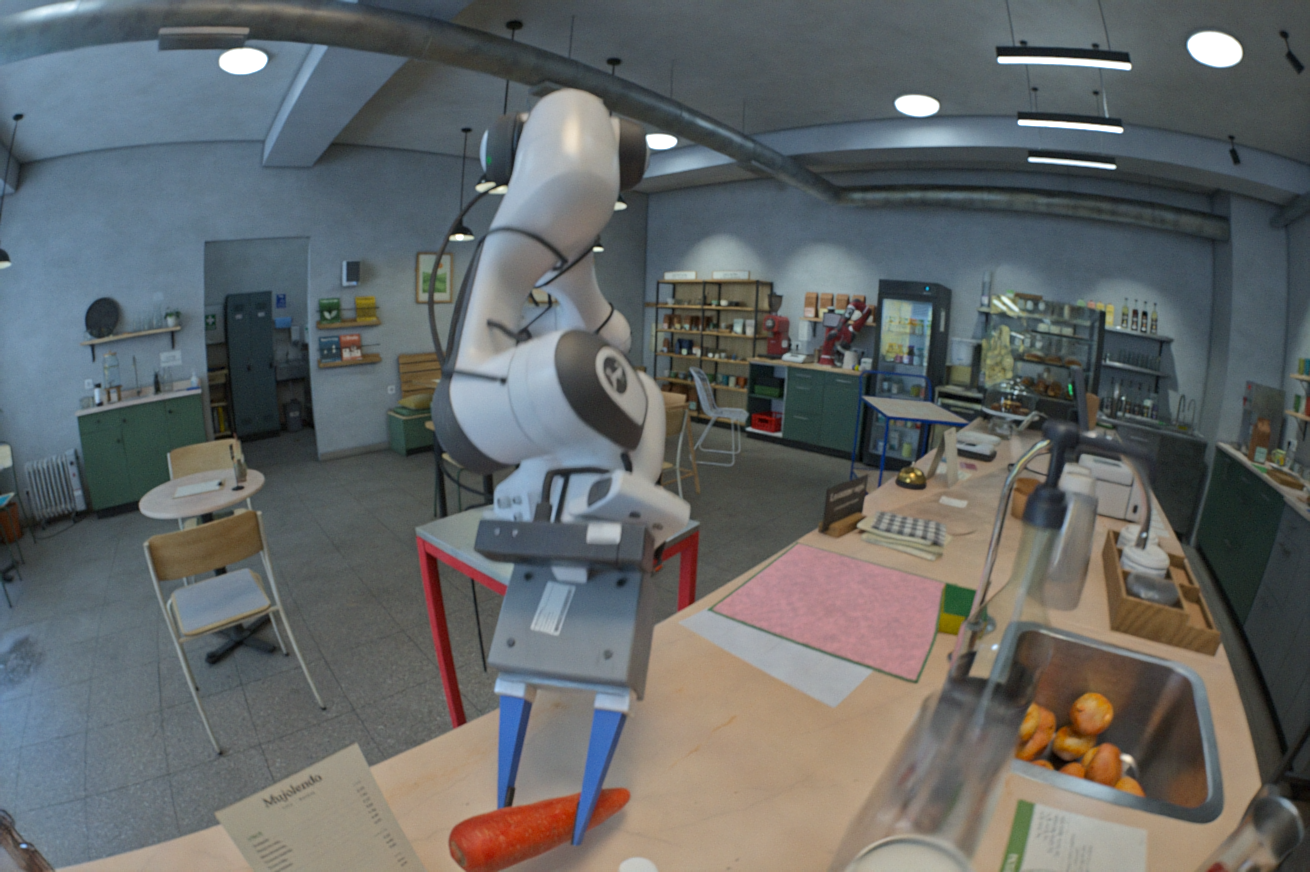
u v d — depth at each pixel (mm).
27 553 1889
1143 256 3360
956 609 636
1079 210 3312
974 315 4658
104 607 1730
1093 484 712
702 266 6747
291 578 2450
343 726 1520
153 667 1483
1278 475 1681
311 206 3929
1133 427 3280
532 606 374
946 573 807
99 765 893
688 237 6802
